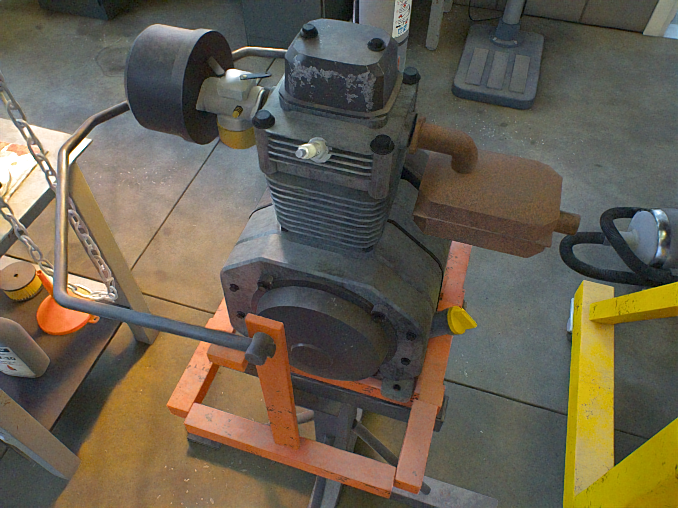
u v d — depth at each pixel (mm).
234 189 1965
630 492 886
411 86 520
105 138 2131
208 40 524
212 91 527
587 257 1783
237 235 1833
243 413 1454
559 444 1408
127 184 1977
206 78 538
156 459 1380
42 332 1374
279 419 599
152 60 506
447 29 2631
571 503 1143
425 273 628
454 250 860
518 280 1725
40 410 1250
